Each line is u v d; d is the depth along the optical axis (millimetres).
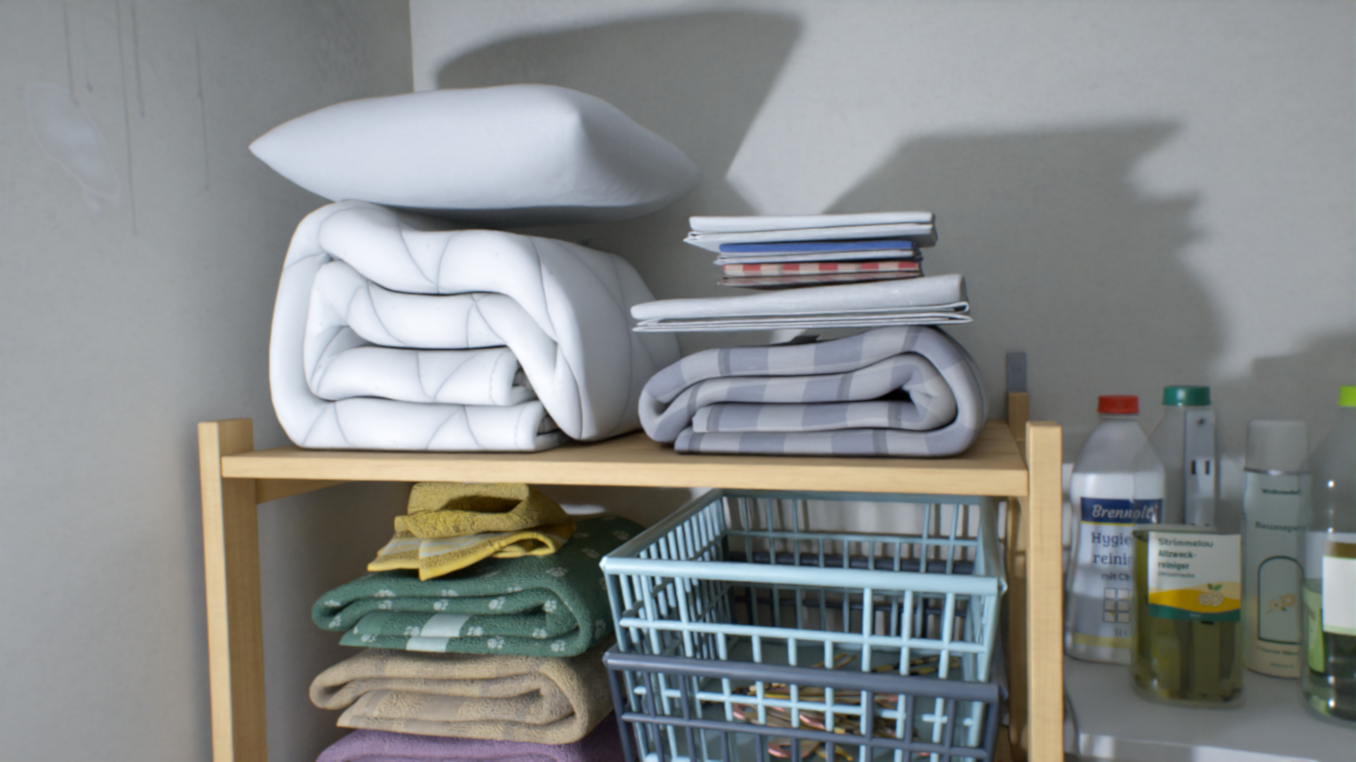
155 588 819
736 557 1093
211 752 880
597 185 848
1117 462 920
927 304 730
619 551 776
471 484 933
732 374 763
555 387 789
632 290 996
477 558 852
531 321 809
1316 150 929
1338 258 930
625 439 900
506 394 791
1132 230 977
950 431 710
